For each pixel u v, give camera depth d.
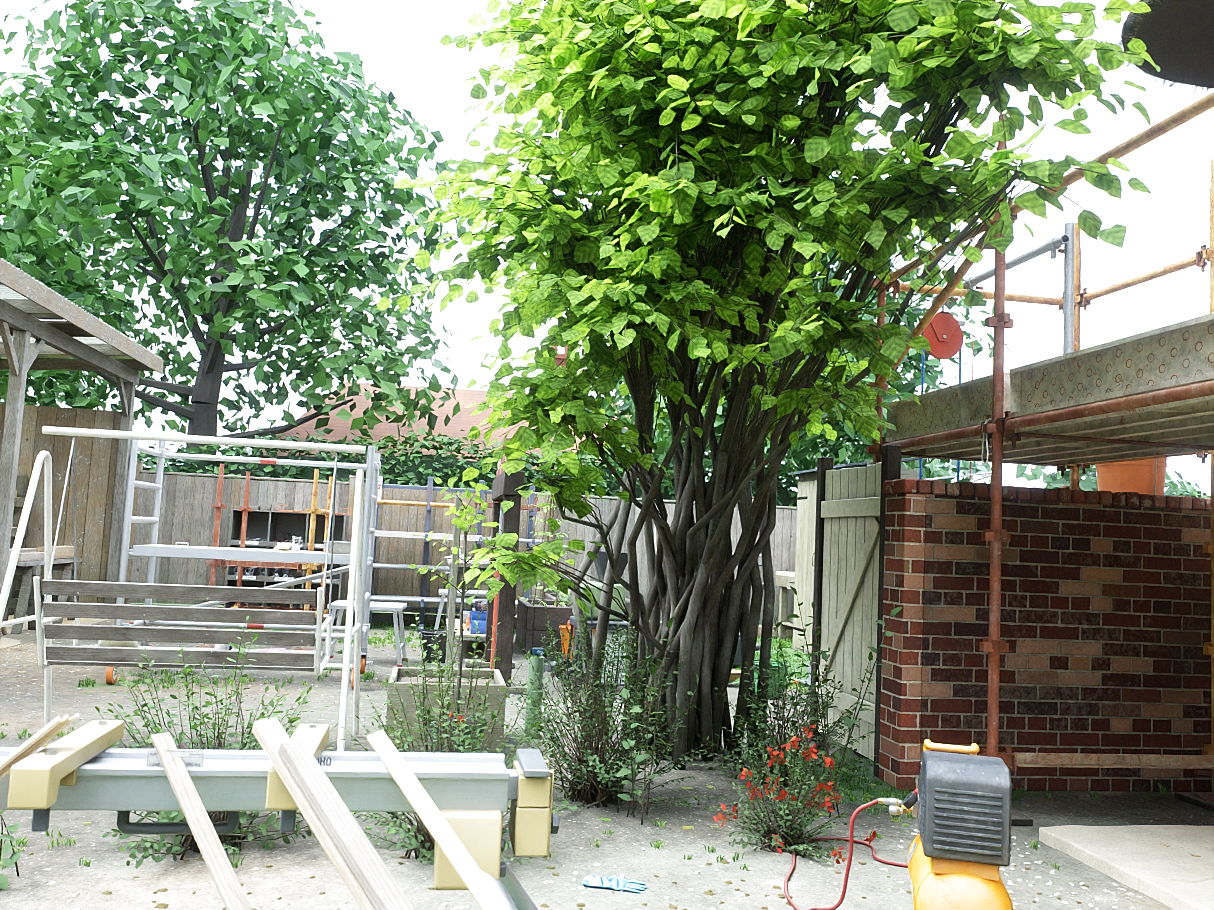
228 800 1.685
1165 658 5.145
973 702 4.950
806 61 3.143
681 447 5.561
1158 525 5.196
